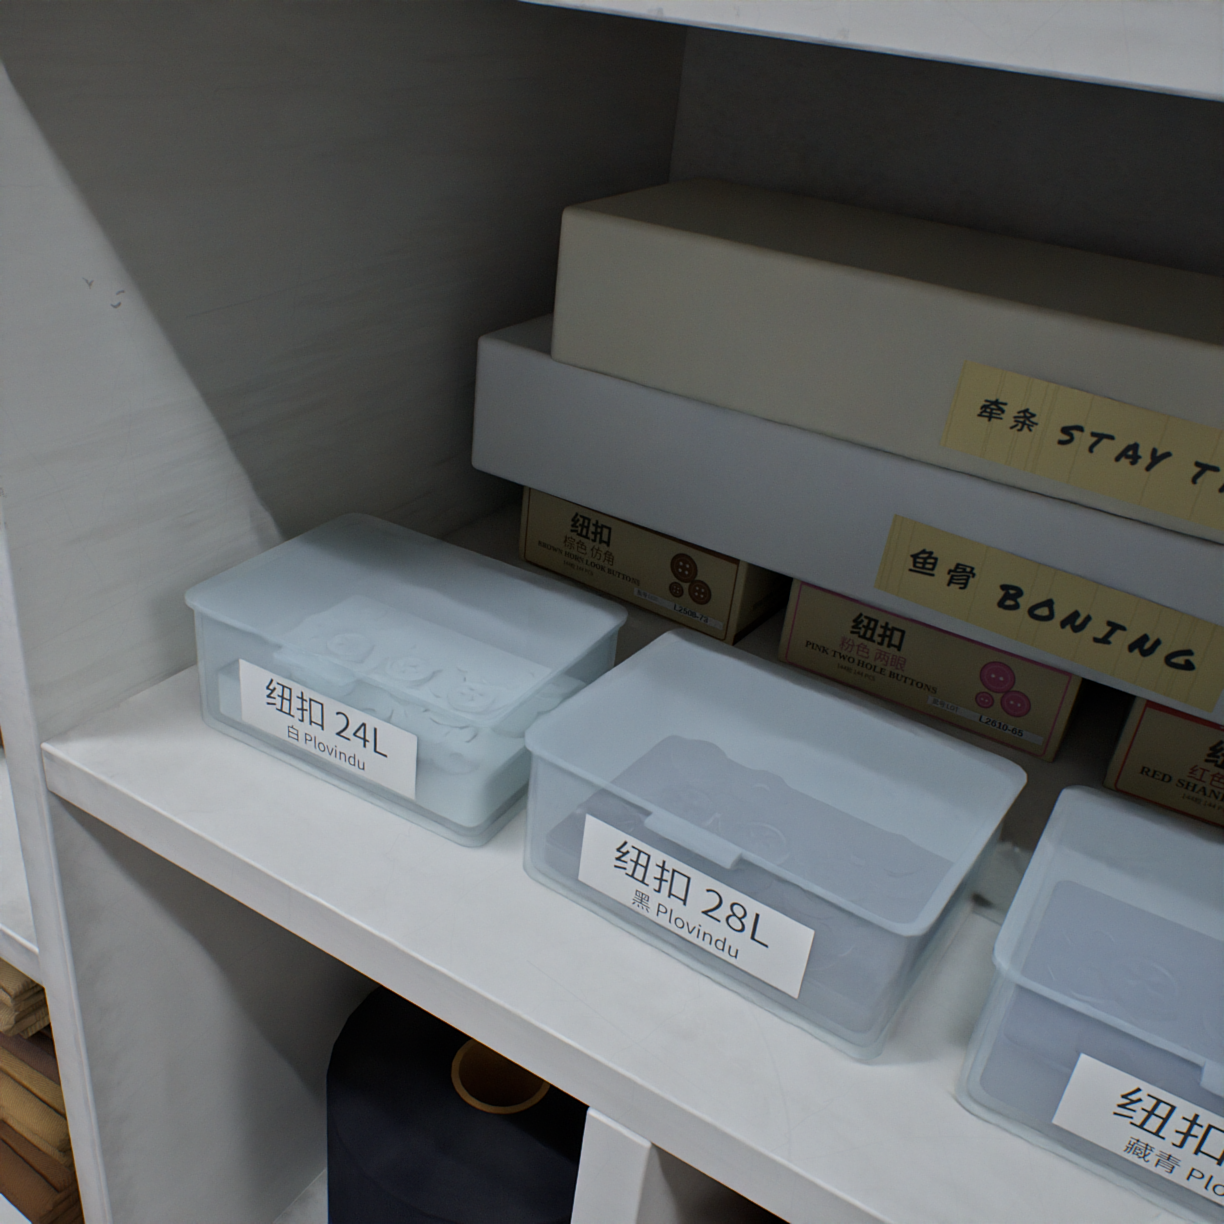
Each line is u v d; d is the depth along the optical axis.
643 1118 0.290
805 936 0.289
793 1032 0.304
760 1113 0.281
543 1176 0.487
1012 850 0.376
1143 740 0.397
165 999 0.472
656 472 0.443
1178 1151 0.259
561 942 0.323
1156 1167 0.264
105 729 0.384
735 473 0.426
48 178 0.314
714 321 0.403
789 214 0.443
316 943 0.336
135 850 0.429
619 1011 0.304
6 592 0.350
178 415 0.378
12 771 0.389
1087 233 0.506
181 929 0.466
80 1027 0.436
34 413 0.334
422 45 0.415
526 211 0.500
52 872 0.401
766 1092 0.287
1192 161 0.477
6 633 0.358
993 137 0.511
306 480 0.440
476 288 0.489
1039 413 0.363
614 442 0.447
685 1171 0.337
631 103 0.541
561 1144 0.501
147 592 0.392
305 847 0.345
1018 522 0.380
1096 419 0.355
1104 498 0.364
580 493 0.464
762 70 0.550
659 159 0.579
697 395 0.417
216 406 0.390
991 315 0.359
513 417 0.468
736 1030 0.302
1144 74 0.157
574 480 0.464
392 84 0.409
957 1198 0.267
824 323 0.385
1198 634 0.363
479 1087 0.559
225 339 0.384
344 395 0.442
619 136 0.542
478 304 0.494
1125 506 0.361
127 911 0.436
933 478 0.389
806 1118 0.281
